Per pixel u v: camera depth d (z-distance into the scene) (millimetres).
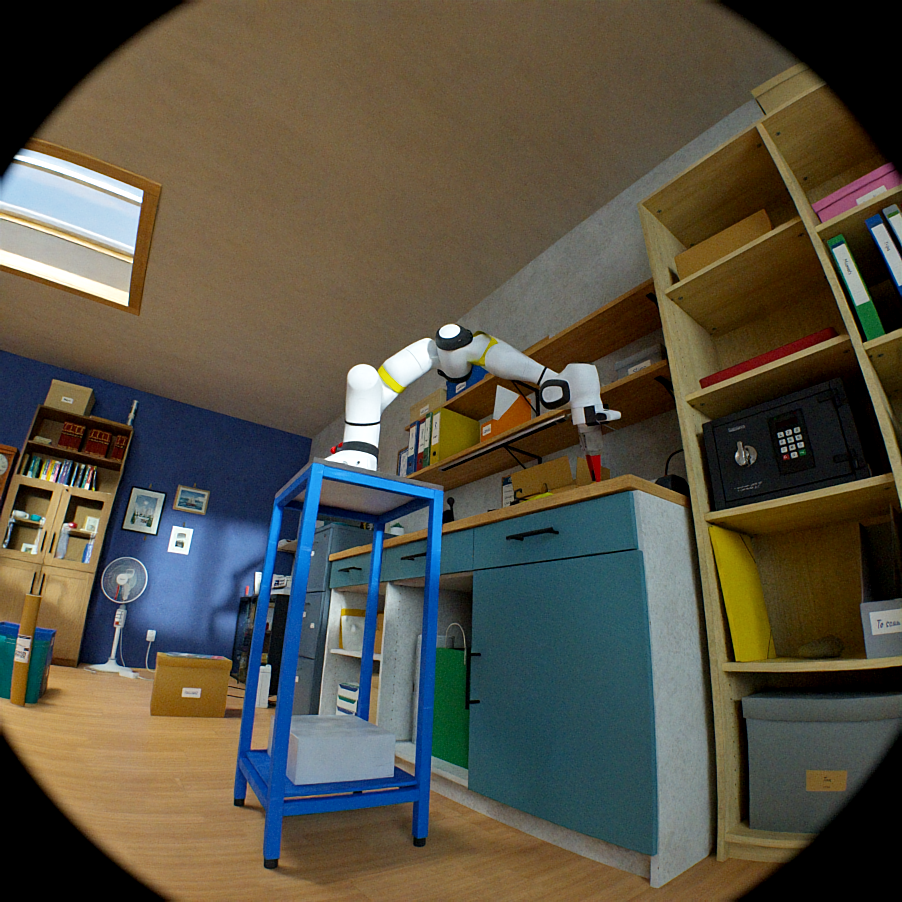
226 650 4135
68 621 3196
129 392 4214
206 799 1128
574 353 2008
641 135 1882
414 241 2542
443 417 2462
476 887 797
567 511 1184
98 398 4027
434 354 1539
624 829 835
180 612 3992
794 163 1296
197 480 4402
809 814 764
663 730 881
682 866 813
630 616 968
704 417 1304
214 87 1712
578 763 965
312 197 2273
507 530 1348
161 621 3875
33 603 1803
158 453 4244
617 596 1006
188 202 2279
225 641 4153
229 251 2622
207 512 4380
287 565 4712
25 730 1330
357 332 3355
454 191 2227
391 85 1738
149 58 1542
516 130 1910
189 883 678
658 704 893
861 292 938
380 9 1457
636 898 724
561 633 1102
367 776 1022
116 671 3255
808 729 834
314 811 886
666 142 1900
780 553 1245
